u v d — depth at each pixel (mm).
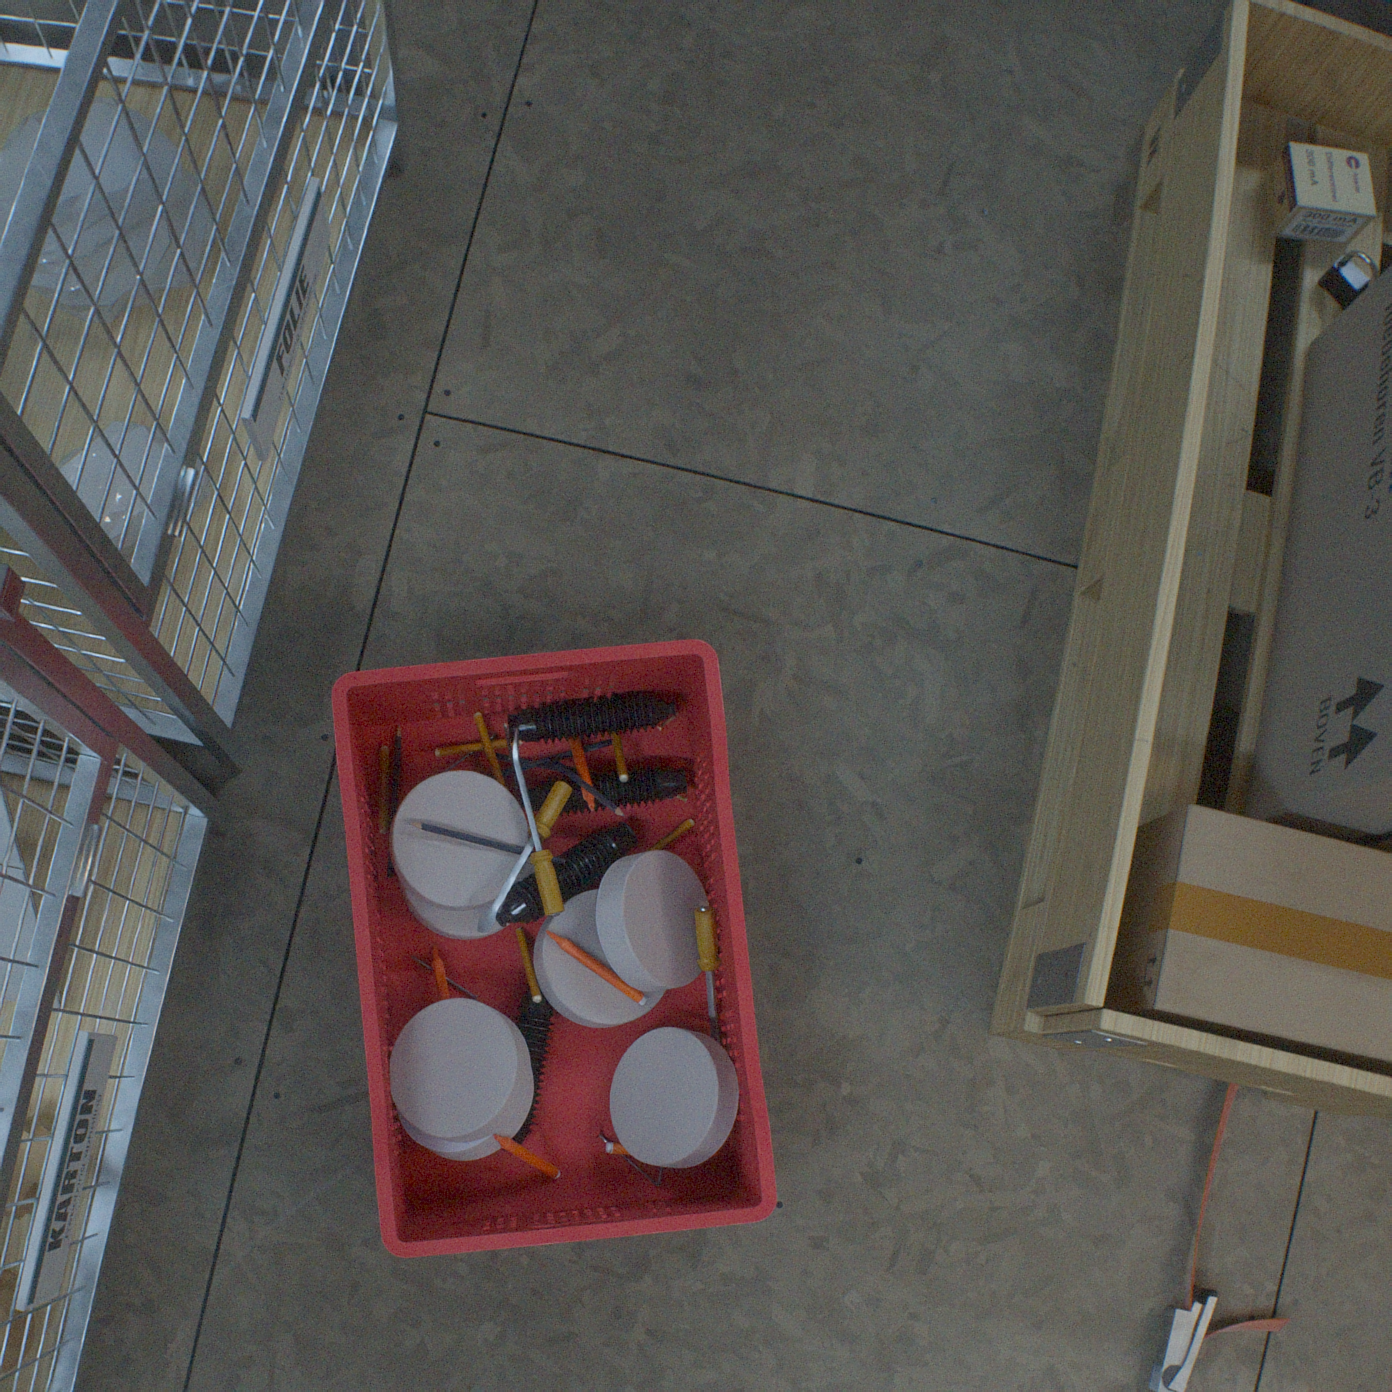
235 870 1991
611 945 1845
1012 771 2002
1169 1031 1639
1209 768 2003
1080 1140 1967
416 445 2041
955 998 1980
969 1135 1967
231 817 1996
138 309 1932
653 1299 1952
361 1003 1792
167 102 1955
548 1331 1949
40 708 1209
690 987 1967
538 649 2013
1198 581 1875
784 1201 1961
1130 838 1654
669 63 2077
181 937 1874
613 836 1939
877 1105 1970
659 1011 1964
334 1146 1966
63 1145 1554
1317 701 1701
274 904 1988
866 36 2082
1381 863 1671
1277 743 1790
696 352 2044
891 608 2018
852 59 2079
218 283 1429
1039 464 2034
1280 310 2053
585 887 1935
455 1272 1954
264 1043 1982
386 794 1975
